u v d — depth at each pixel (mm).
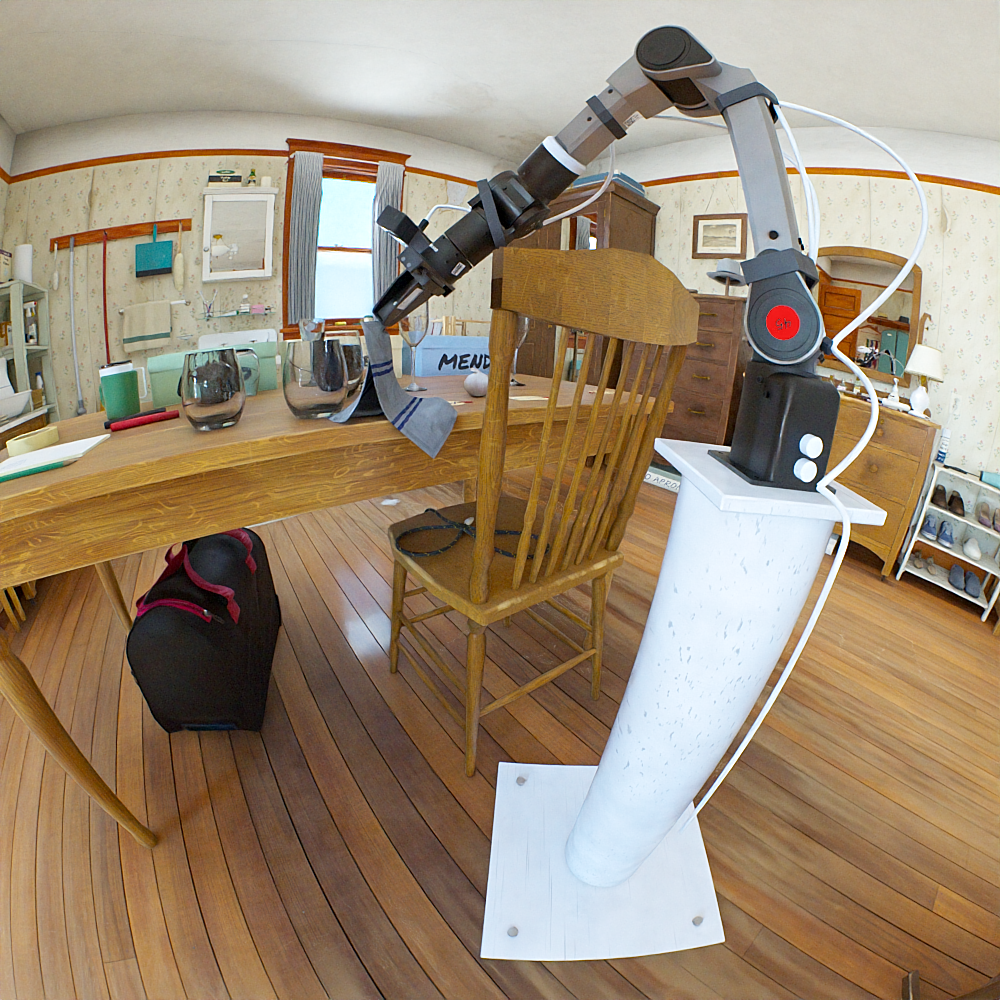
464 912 519
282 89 1493
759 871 533
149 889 408
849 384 1782
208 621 717
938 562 1534
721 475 290
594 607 904
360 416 516
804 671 1060
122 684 858
